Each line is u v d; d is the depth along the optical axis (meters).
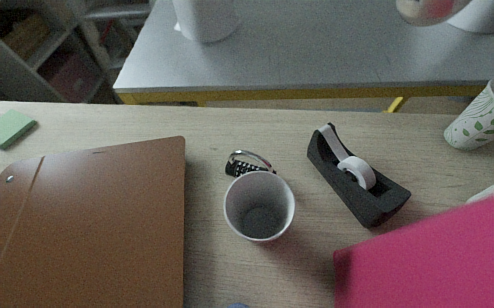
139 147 0.378
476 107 0.327
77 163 0.366
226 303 0.277
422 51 0.495
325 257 0.300
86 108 0.472
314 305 0.272
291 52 0.514
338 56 0.499
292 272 0.292
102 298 0.262
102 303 0.260
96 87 1.543
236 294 0.282
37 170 0.364
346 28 0.557
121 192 0.334
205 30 0.530
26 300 0.265
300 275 0.290
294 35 0.550
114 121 0.449
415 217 0.323
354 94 0.482
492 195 0.094
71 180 0.350
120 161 0.364
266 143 0.404
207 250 0.311
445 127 0.406
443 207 0.329
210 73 0.486
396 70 0.466
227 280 0.291
